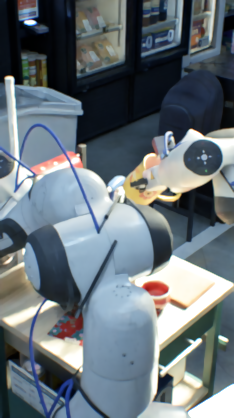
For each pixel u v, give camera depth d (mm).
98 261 888
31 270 890
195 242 3616
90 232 896
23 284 1793
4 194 1286
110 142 4809
